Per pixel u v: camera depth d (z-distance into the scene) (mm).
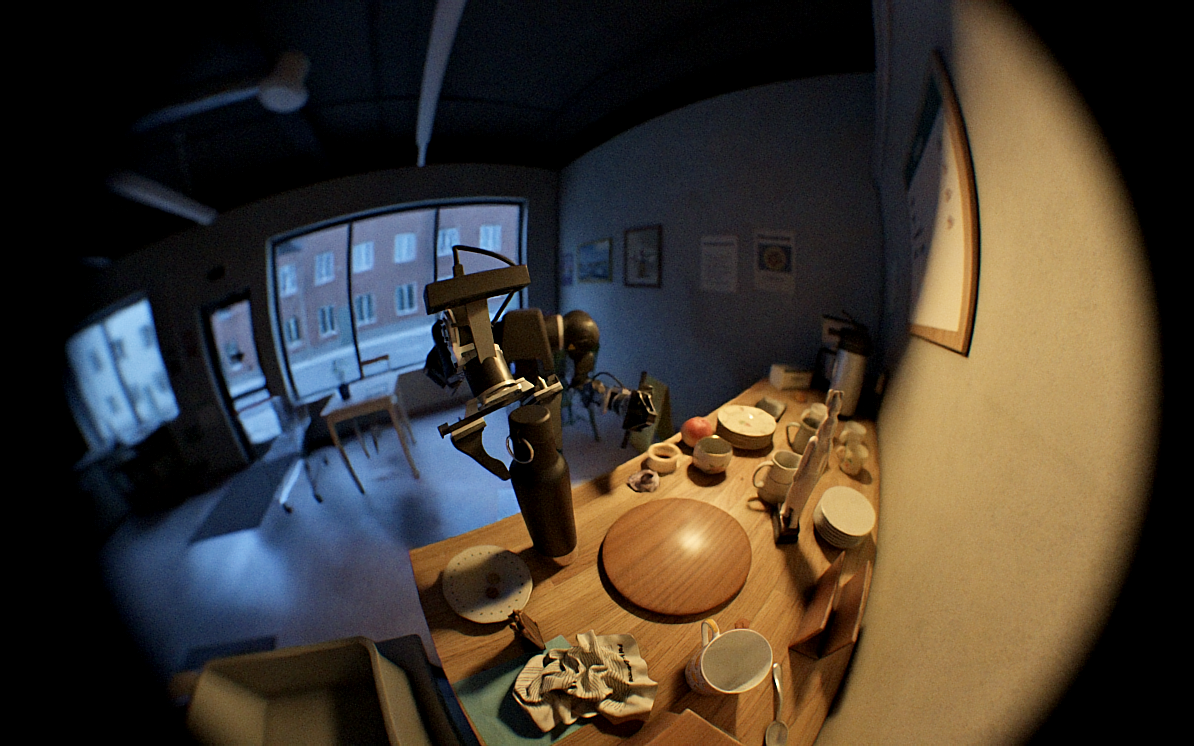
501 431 2425
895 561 155
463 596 243
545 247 3142
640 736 73
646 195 1946
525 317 628
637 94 1444
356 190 1261
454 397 2923
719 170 1369
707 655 181
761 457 595
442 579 255
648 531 400
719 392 1950
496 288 257
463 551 317
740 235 1468
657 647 207
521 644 201
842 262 984
